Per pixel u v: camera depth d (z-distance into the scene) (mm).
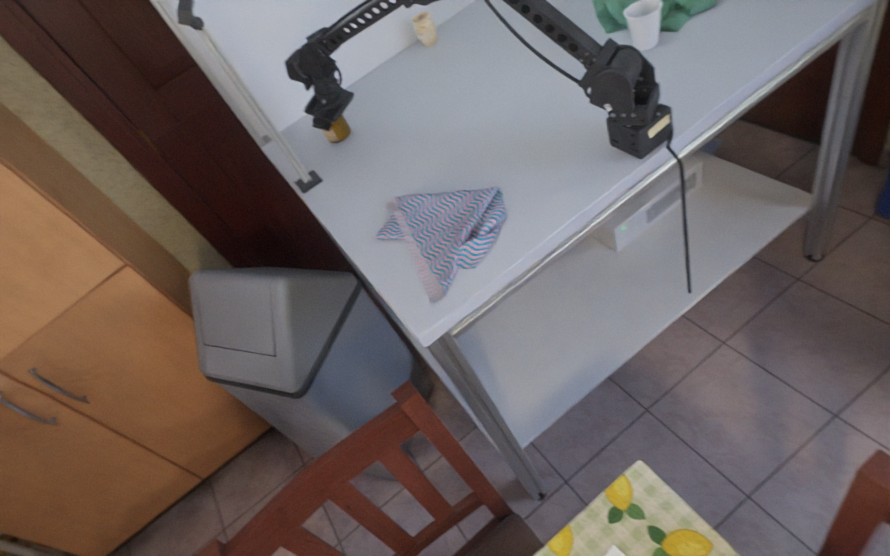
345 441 894
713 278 1642
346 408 1560
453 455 1012
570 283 1808
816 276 1795
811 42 1157
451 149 1326
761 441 1540
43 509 1724
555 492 1634
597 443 1684
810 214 1707
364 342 1619
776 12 1230
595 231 1863
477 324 1830
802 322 1714
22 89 1538
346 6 1617
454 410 1924
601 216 1107
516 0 1006
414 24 1750
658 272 1720
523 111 1324
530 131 1264
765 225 1700
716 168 1913
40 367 1503
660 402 1699
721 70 1170
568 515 1582
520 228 1074
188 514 2029
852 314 1681
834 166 1534
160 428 1797
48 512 1738
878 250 1784
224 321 1441
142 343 1618
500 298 1064
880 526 681
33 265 1347
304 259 2297
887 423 1476
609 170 1093
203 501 2043
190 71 1737
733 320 1791
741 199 1793
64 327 1482
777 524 1411
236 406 1916
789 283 1809
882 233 1817
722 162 1921
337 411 1526
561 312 1747
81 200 1517
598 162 1119
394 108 1548
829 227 1722
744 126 2323
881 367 1564
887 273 1728
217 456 1983
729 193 1824
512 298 1851
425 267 1093
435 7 1759
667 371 1755
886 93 1804
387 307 2023
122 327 1563
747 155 2217
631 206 1790
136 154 1742
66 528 1801
